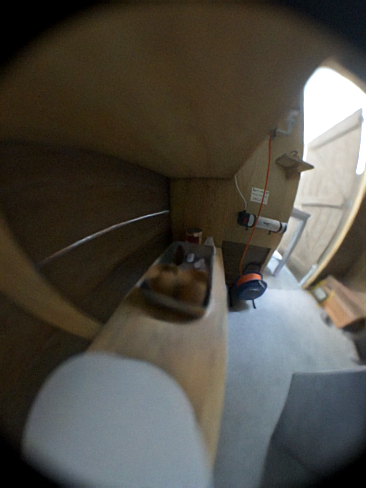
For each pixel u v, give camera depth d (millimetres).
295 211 418
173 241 586
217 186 332
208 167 213
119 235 206
